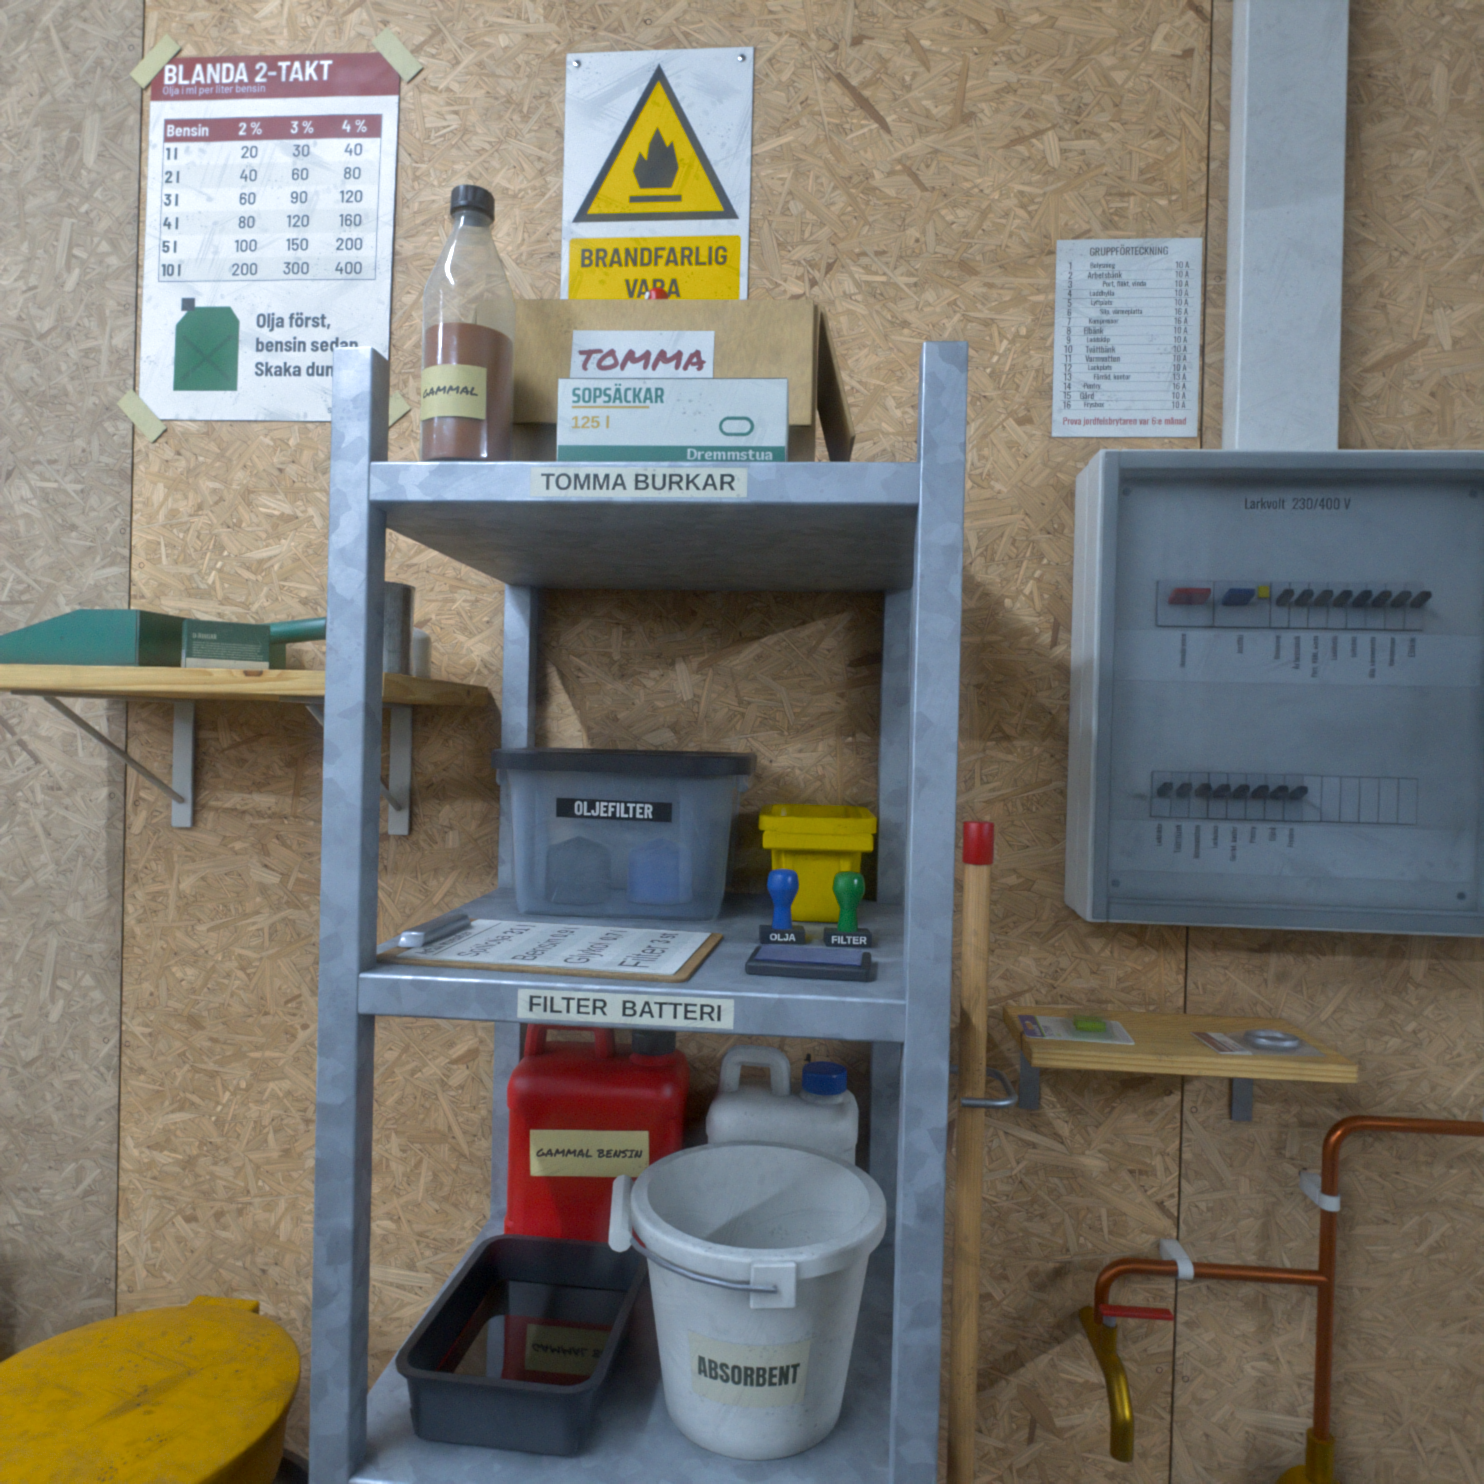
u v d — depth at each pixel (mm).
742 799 1094
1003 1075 863
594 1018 682
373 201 1124
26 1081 1171
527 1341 826
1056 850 1064
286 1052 1142
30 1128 1171
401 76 1122
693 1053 1100
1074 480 1060
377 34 1127
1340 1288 1039
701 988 681
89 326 1160
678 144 1094
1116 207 1055
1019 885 1067
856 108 1079
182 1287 1155
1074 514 1060
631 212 1099
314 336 1131
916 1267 663
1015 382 1065
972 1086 835
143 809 1157
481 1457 725
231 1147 1149
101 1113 1163
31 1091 1171
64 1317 1169
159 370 1150
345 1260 699
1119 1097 1059
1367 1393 1037
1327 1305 991
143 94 1153
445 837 1124
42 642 896
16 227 1168
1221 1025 1009
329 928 699
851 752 1083
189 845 1152
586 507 692
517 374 766
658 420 686
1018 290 1064
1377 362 1032
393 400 1125
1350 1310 1039
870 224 1078
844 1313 743
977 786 1071
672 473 676
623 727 1105
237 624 915
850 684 1082
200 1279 1153
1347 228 1034
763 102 1088
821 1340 729
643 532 775
